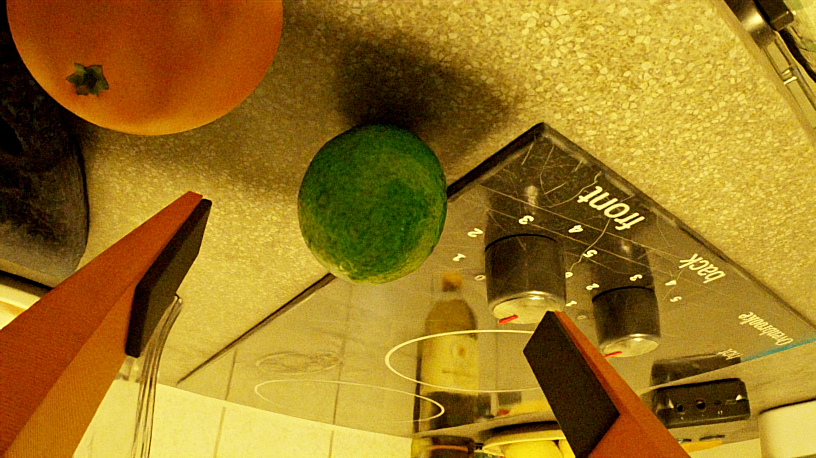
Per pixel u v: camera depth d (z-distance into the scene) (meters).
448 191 0.168
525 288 0.169
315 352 0.321
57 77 0.066
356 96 0.136
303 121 0.146
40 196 0.154
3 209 0.165
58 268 0.220
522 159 0.146
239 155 0.161
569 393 0.086
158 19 0.065
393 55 0.124
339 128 0.148
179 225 0.071
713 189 0.160
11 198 0.160
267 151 0.159
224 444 0.532
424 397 0.413
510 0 0.108
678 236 0.176
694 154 0.146
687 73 0.120
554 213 0.168
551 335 0.098
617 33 0.112
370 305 0.245
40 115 0.125
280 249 0.215
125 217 0.201
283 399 0.471
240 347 0.328
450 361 0.318
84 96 0.070
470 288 0.222
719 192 0.161
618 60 0.119
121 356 0.057
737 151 0.143
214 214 0.194
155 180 0.176
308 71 0.129
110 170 0.172
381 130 0.129
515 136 0.146
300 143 0.154
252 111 0.143
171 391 0.521
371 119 0.144
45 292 0.279
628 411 0.073
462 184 0.162
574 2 0.107
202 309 0.288
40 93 0.121
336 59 0.125
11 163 0.138
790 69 0.587
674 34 0.110
